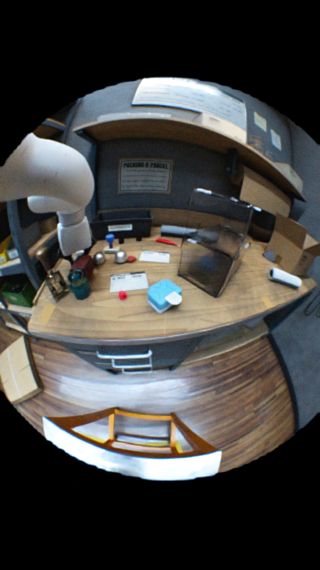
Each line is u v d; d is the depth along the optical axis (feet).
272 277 1.406
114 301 0.954
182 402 2.148
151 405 2.029
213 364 3.030
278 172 1.169
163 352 1.343
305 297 2.211
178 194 2.210
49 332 0.611
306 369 1.382
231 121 0.839
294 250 1.496
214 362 3.079
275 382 2.140
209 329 0.869
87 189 0.445
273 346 3.234
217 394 2.281
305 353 1.721
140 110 0.686
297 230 1.278
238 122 0.808
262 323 3.630
